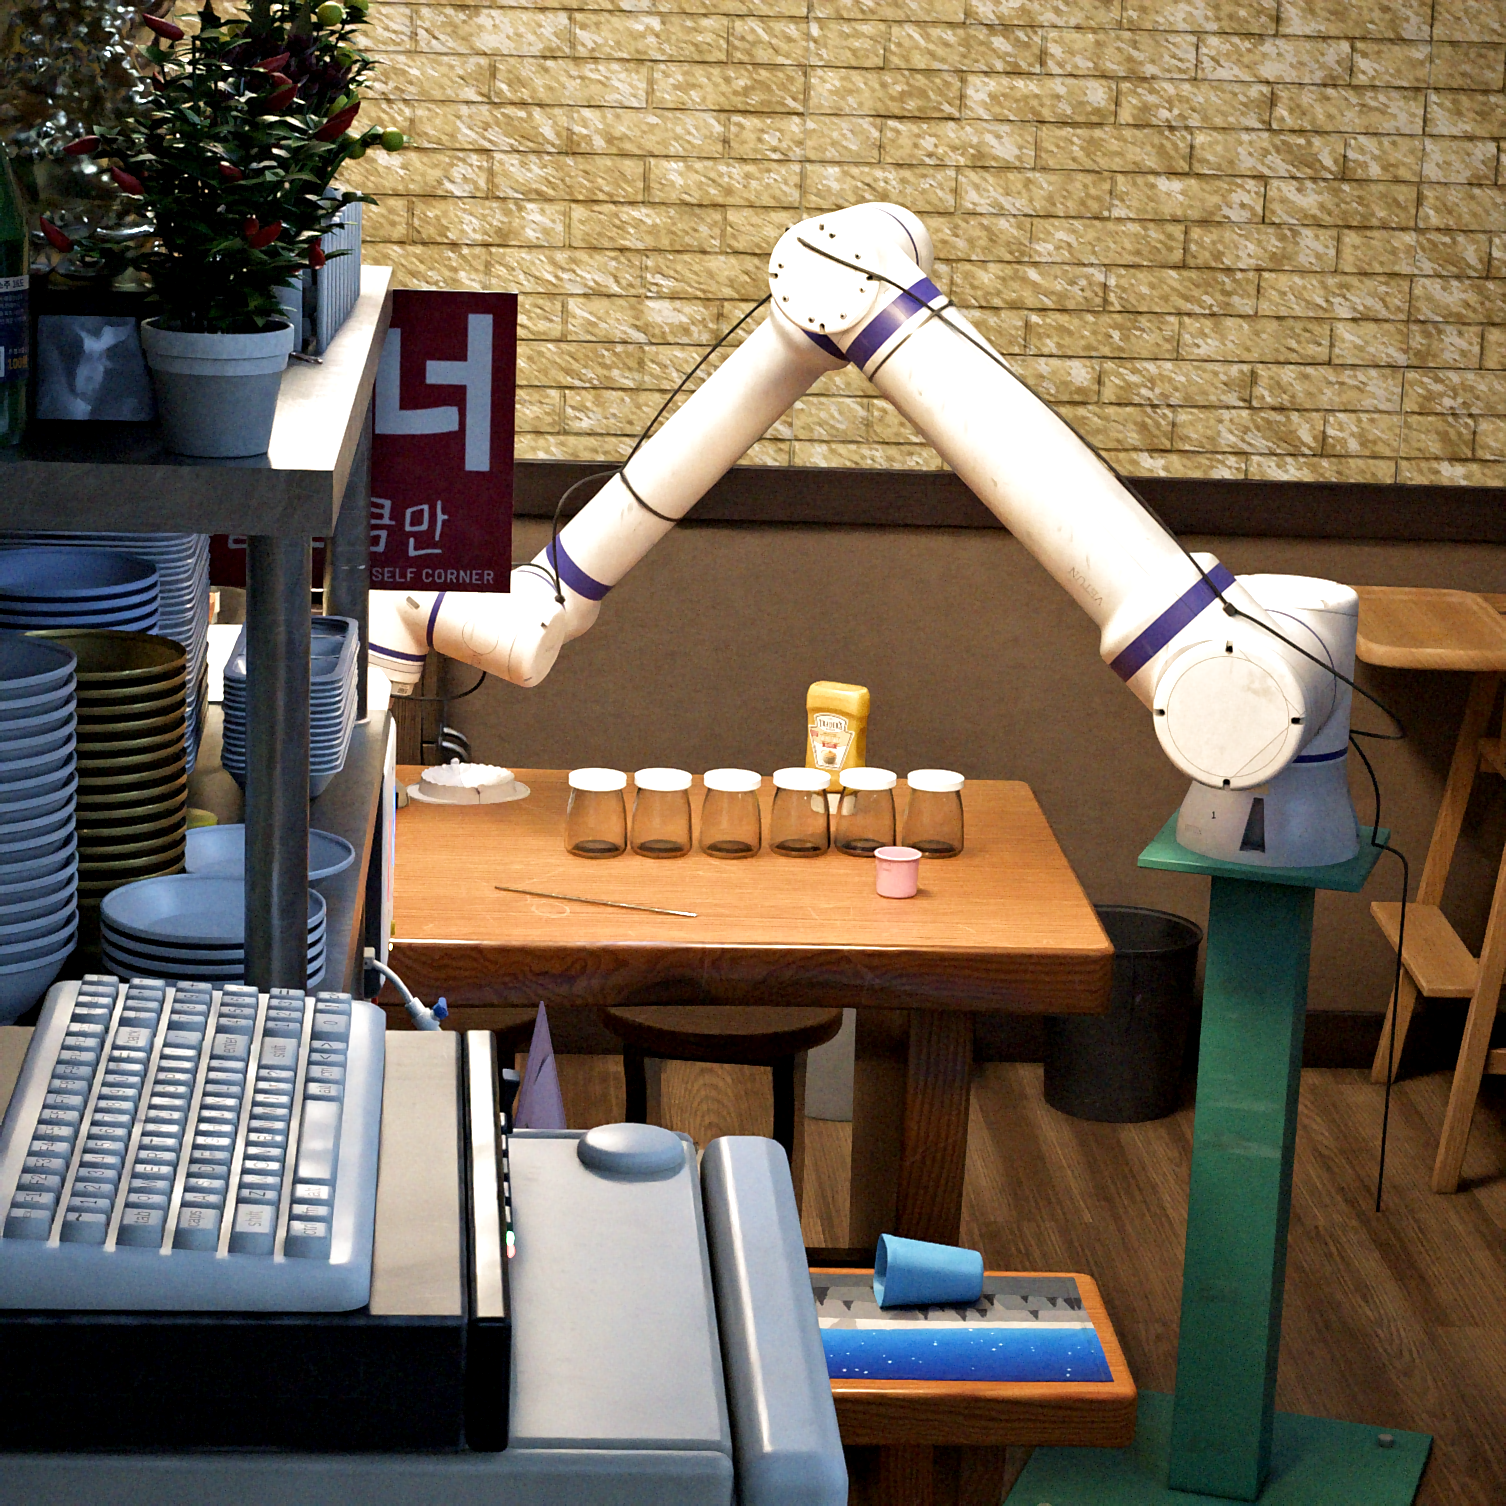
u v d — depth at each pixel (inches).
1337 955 226.65
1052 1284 148.57
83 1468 42.56
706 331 215.28
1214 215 215.27
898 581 219.47
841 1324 143.82
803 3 211.07
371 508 114.10
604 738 220.79
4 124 81.89
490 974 149.20
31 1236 41.89
